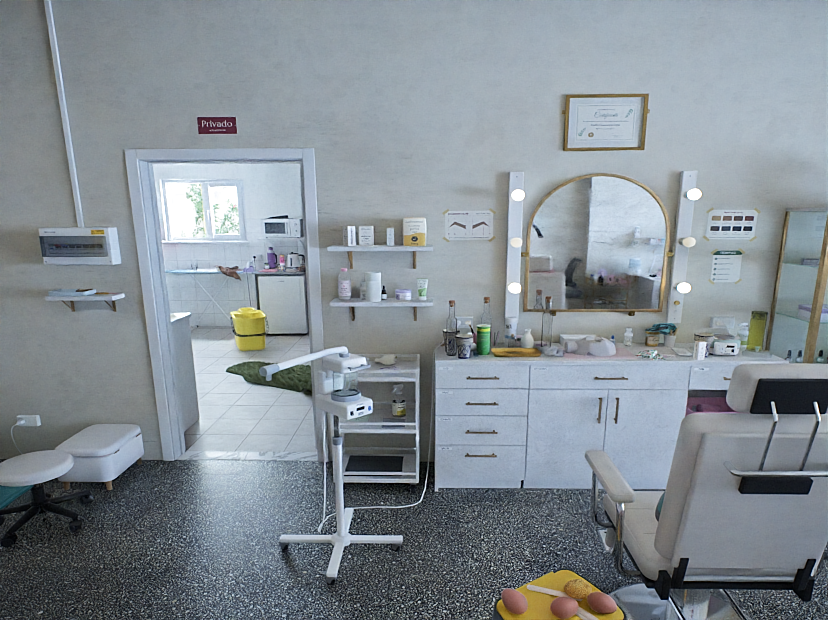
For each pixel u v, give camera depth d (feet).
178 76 9.809
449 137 9.945
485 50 9.590
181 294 24.681
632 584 7.611
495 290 10.587
